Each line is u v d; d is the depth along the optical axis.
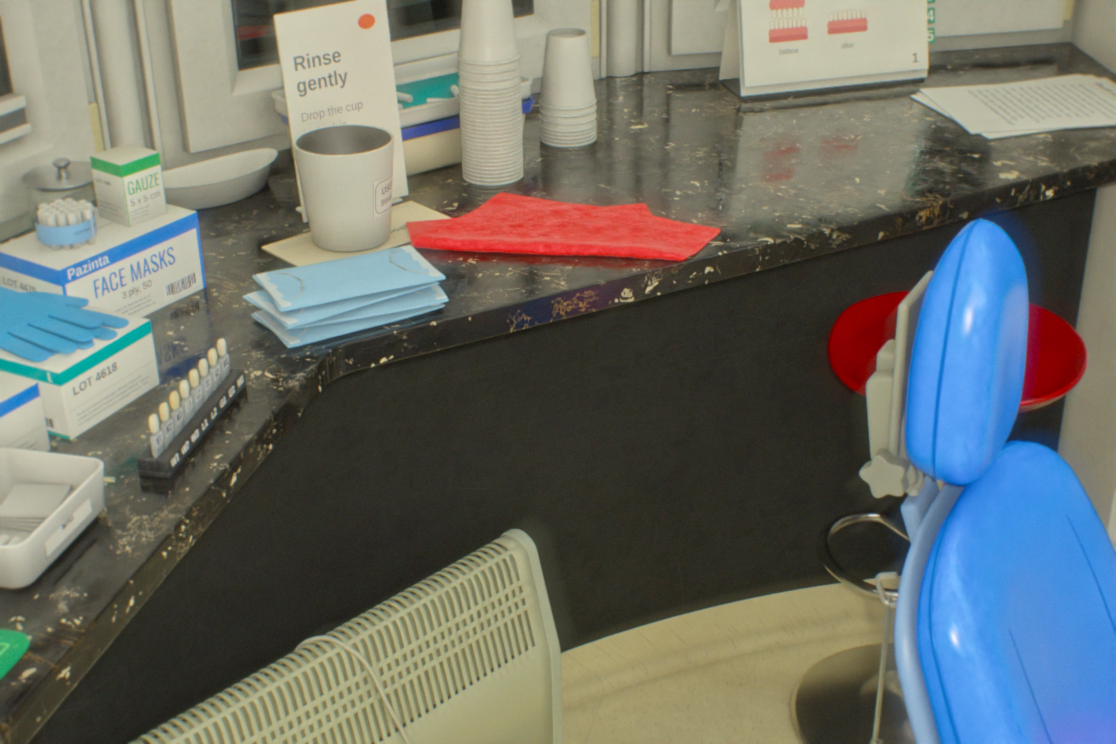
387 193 1.823
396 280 1.653
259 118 2.103
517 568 2.305
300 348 1.609
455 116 2.112
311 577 2.248
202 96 2.043
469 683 2.307
